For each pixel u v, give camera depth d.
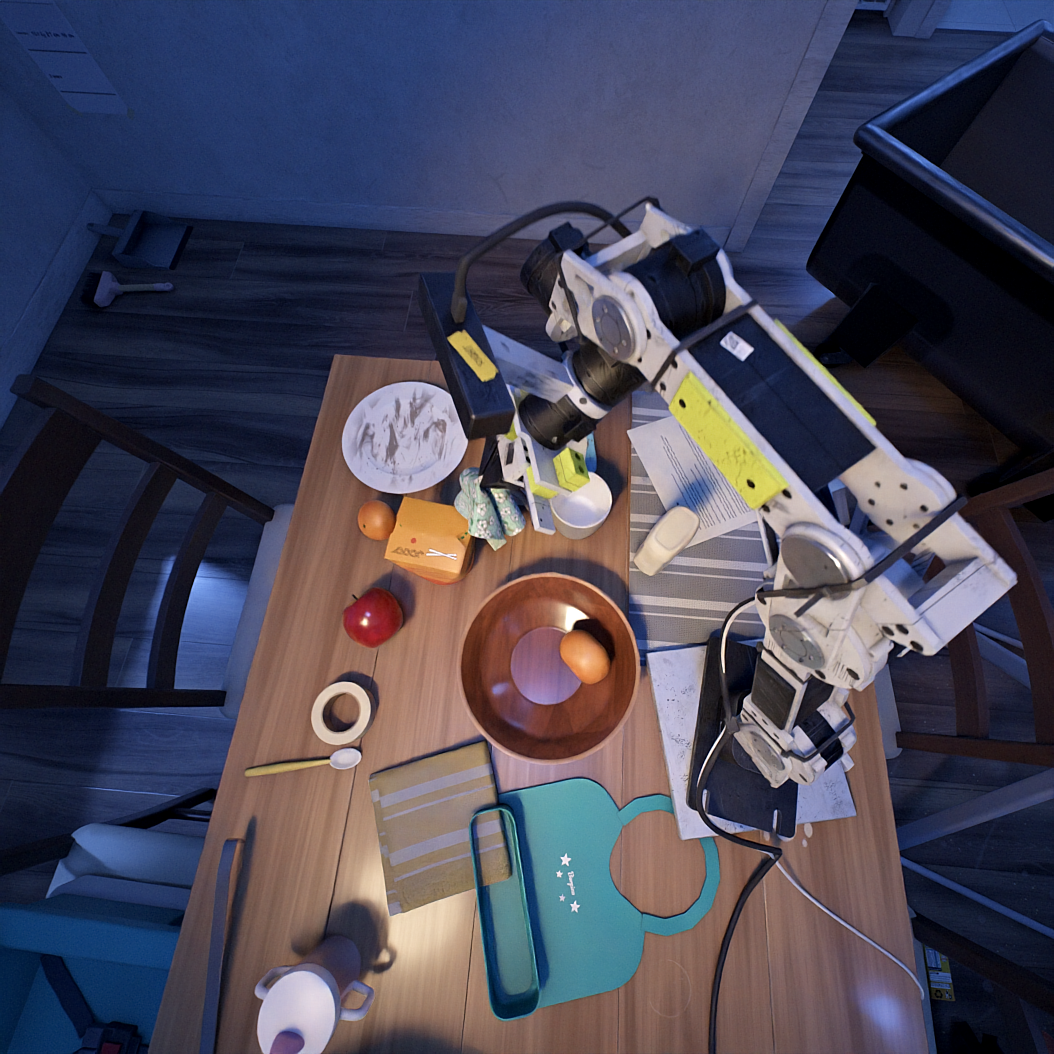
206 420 1.662
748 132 1.541
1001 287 1.196
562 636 0.677
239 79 1.516
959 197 1.127
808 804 0.601
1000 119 1.502
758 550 0.727
